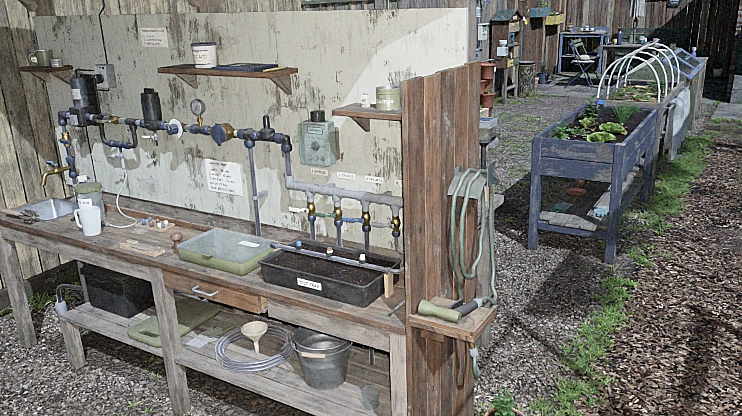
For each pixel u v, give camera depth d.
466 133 2.132
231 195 2.865
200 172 2.929
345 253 2.381
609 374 2.993
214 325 2.951
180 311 3.058
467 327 1.892
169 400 2.941
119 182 3.276
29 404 2.945
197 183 2.962
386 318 2.043
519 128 8.170
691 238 4.524
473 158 2.217
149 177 3.135
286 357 2.649
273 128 2.616
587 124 4.585
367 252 2.345
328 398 2.408
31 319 3.407
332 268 2.254
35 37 3.734
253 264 2.428
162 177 3.083
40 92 3.807
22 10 3.648
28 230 3.017
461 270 2.093
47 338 3.522
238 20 2.545
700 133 7.573
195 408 2.869
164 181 3.084
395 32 2.194
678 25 12.650
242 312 3.095
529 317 3.535
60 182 3.999
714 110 8.829
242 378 2.554
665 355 3.128
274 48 2.491
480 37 8.796
